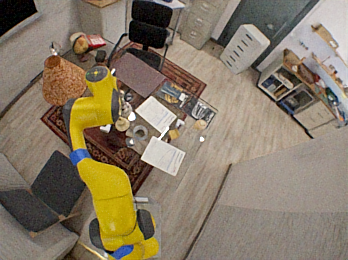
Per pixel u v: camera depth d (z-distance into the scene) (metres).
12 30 1.038
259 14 2.274
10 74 1.339
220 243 1.221
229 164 2.145
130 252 0.388
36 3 1.097
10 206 0.618
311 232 0.595
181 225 1.664
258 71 3.197
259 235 0.924
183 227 1.659
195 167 1.998
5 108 1.479
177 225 1.653
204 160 2.069
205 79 2.663
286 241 0.701
